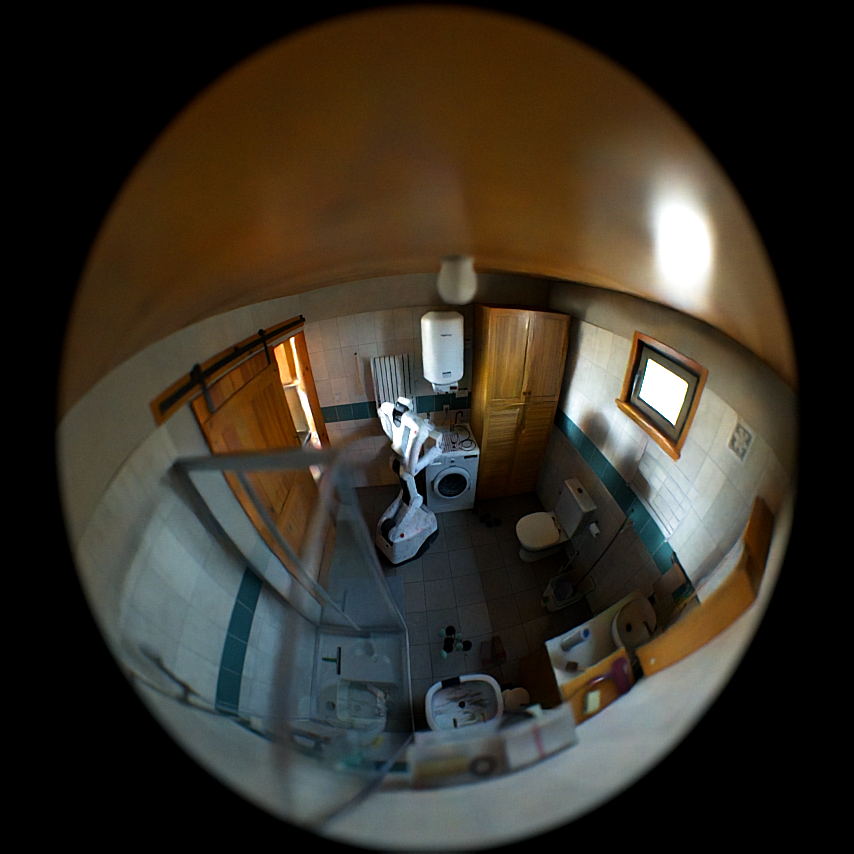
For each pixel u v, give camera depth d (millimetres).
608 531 1481
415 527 2186
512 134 73
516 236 374
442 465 2386
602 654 749
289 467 645
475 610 1791
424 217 282
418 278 1995
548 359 1965
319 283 1294
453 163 123
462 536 2483
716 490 488
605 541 1504
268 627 956
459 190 182
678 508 782
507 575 2041
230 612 694
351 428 2707
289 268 486
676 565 673
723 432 458
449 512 2773
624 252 251
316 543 411
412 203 219
